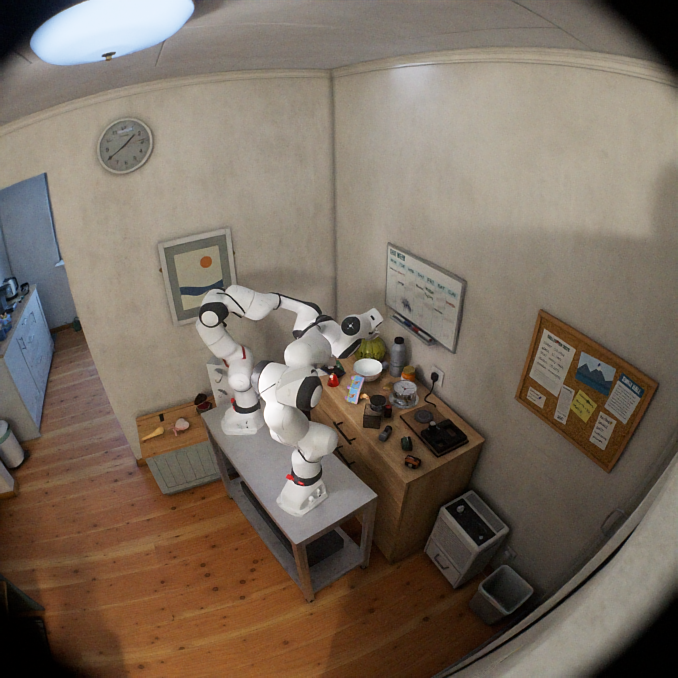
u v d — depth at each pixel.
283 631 1.569
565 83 0.843
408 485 1.519
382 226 1.998
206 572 1.860
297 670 1.362
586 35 0.565
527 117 1.033
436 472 1.583
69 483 2.289
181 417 2.373
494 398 1.577
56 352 3.825
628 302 0.917
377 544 1.973
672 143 0.613
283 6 0.686
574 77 0.804
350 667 1.380
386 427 1.710
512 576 1.534
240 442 1.814
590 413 1.116
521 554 1.555
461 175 1.406
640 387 0.914
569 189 1.000
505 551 1.654
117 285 1.953
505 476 1.598
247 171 2.028
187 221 1.999
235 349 1.703
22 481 2.199
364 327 1.438
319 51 1.335
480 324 1.556
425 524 1.841
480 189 1.344
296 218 2.309
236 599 1.725
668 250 0.744
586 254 1.019
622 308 0.942
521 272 1.290
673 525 0.081
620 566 0.077
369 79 1.682
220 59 1.306
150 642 1.390
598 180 0.892
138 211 1.833
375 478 1.759
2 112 0.909
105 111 1.475
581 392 1.141
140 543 1.970
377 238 2.071
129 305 2.040
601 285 0.997
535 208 1.148
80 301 1.871
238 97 1.787
